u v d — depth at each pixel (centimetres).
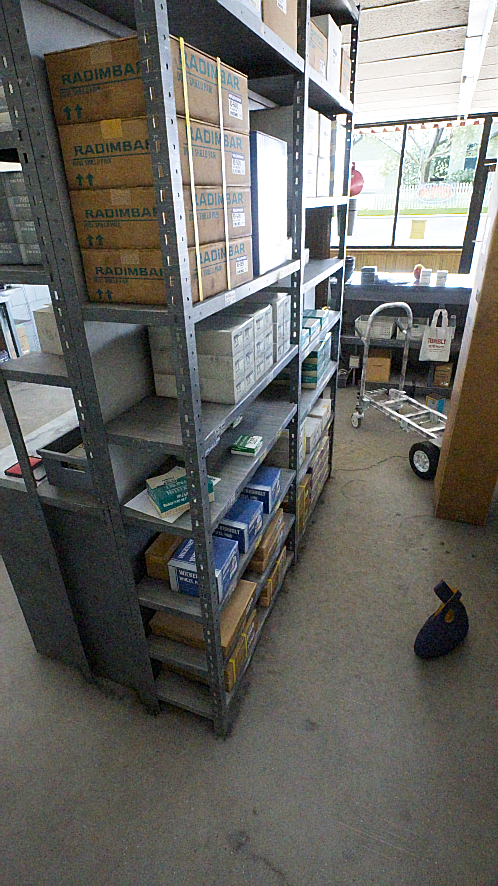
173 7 99.2
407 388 433.9
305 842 136.2
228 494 137.2
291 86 173.5
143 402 135.4
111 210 96.1
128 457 136.1
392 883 127.4
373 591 221.5
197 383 104.2
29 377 119.2
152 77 76.5
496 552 242.5
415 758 155.4
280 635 200.9
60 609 174.0
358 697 175.0
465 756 155.5
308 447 241.4
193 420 105.5
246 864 132.1
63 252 98.1
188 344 97.6
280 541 205.6
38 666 191.3
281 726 166.3
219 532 162.2
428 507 279.1
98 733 166.3
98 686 182.5
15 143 91.2
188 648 157.9
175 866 132.3
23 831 140.9
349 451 343.5
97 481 127.5
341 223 241.1
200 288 102.5
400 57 355.7
